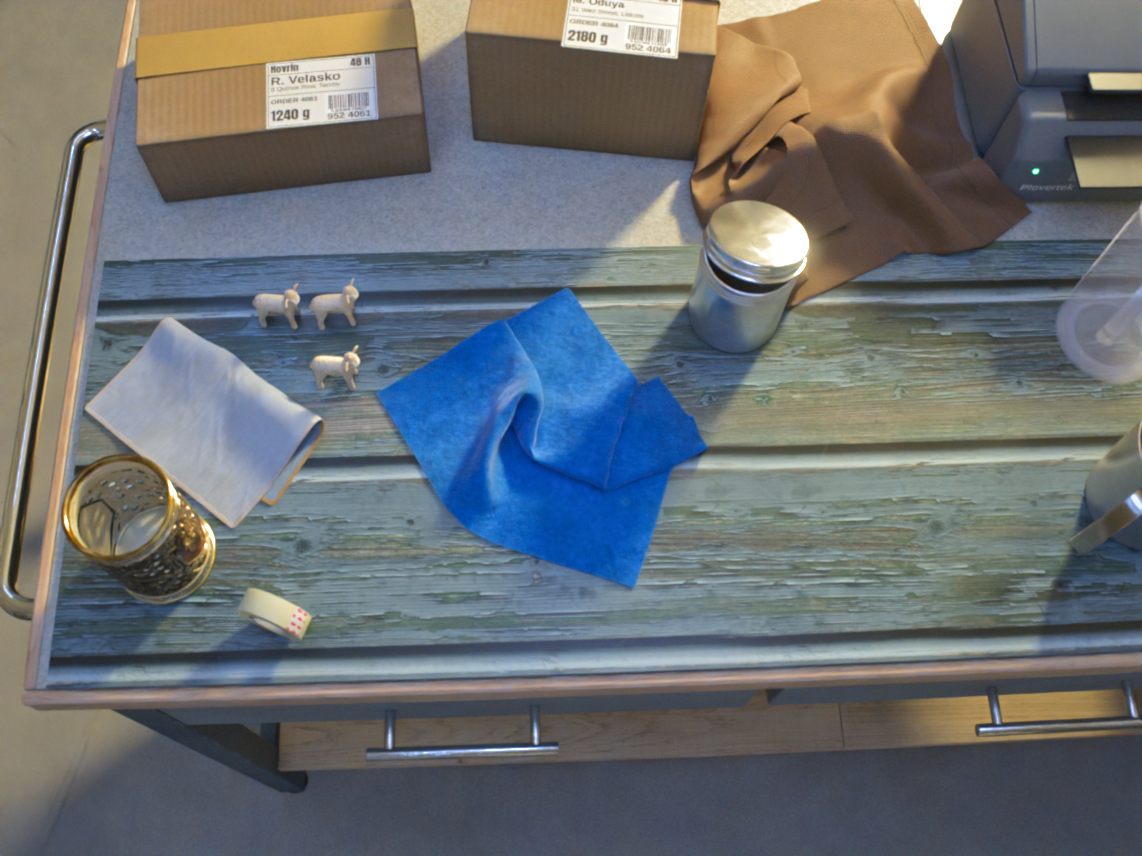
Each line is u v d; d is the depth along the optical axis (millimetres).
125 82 1111
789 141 1029
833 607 910
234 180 1038
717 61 1110
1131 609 914
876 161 1022
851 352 1002
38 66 2250
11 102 2213
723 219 923
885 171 1024
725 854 1686
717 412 976
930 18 1164
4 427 1936
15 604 991
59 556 918
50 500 936
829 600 912
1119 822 1712
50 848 1667
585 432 948
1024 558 929
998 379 995
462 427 964
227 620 896
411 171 1066
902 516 942
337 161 1036
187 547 854
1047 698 1569
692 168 1082
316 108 989
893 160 1018
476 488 927
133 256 1031
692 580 917
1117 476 891
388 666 884
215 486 939
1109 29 980
